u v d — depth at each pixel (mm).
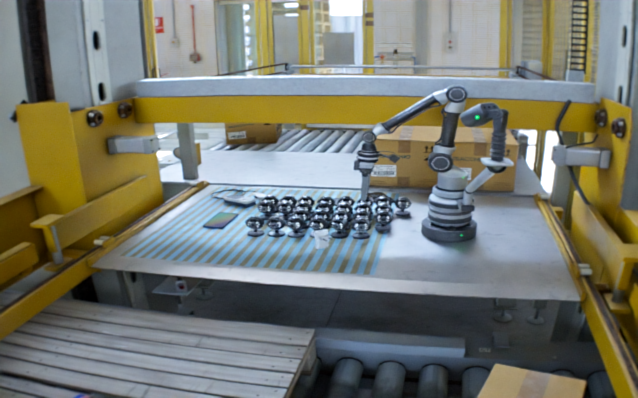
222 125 3733
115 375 1207
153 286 2258
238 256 1626
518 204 2063
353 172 2576
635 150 1423
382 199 1949
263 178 2495
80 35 1637
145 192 2008
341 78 1779
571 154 1531
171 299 2426
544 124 1707
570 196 3063
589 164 1530
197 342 1362
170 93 1920
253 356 1299
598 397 1251
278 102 1861
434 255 1606
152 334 1398
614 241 1284
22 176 1863
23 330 1394
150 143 1794
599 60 1686
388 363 1450
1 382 1149
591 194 1709
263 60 4225
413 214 1974
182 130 2400
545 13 3657
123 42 1889
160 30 5338
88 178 1738
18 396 1101
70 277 1496
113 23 1808
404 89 1752
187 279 1672
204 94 1896
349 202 1962
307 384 1380
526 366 1382
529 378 1049
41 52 1666
